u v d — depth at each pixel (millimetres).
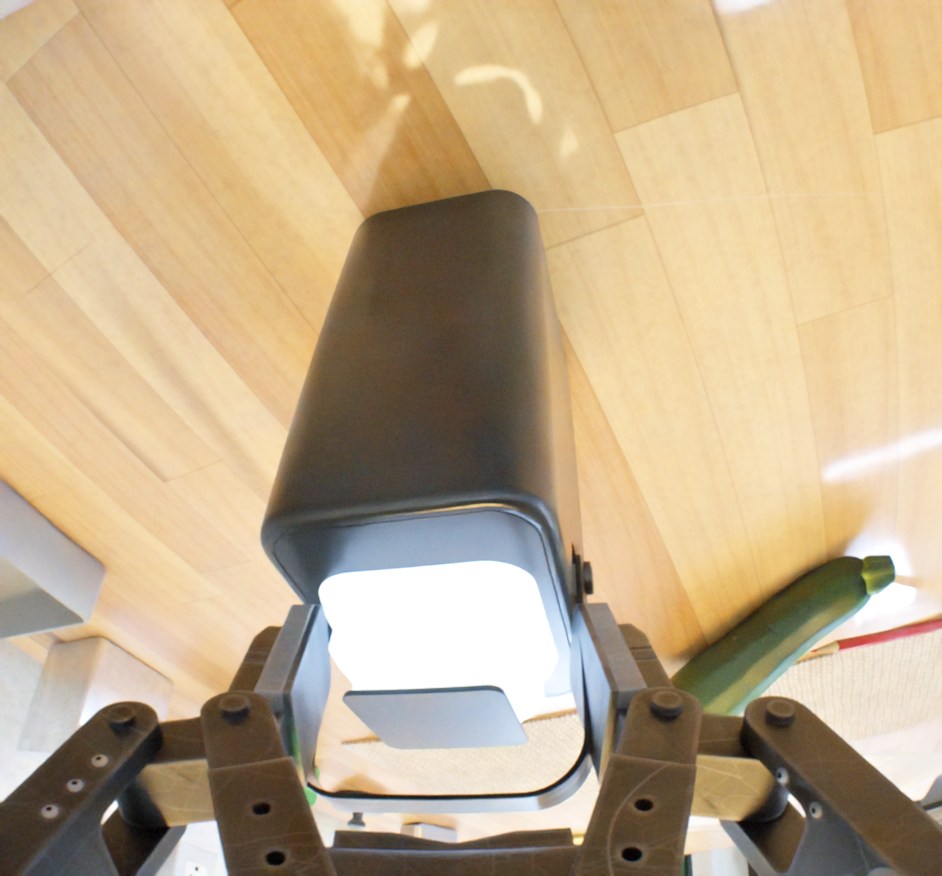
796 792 84
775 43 170
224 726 96
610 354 258
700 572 360
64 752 84
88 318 250
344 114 194
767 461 297
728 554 348
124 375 272
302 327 253
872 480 305
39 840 65
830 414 275
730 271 229
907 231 210
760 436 286
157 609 417
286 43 177
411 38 177
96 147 198
